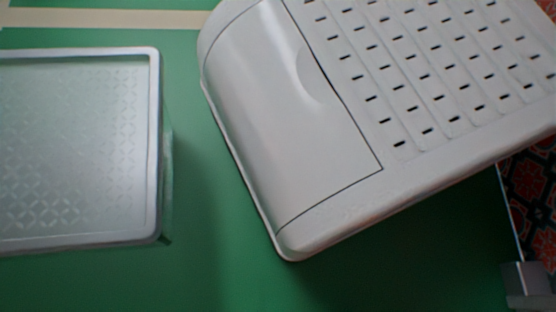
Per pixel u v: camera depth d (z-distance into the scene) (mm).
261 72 331
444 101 323
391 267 467
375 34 343
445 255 479
